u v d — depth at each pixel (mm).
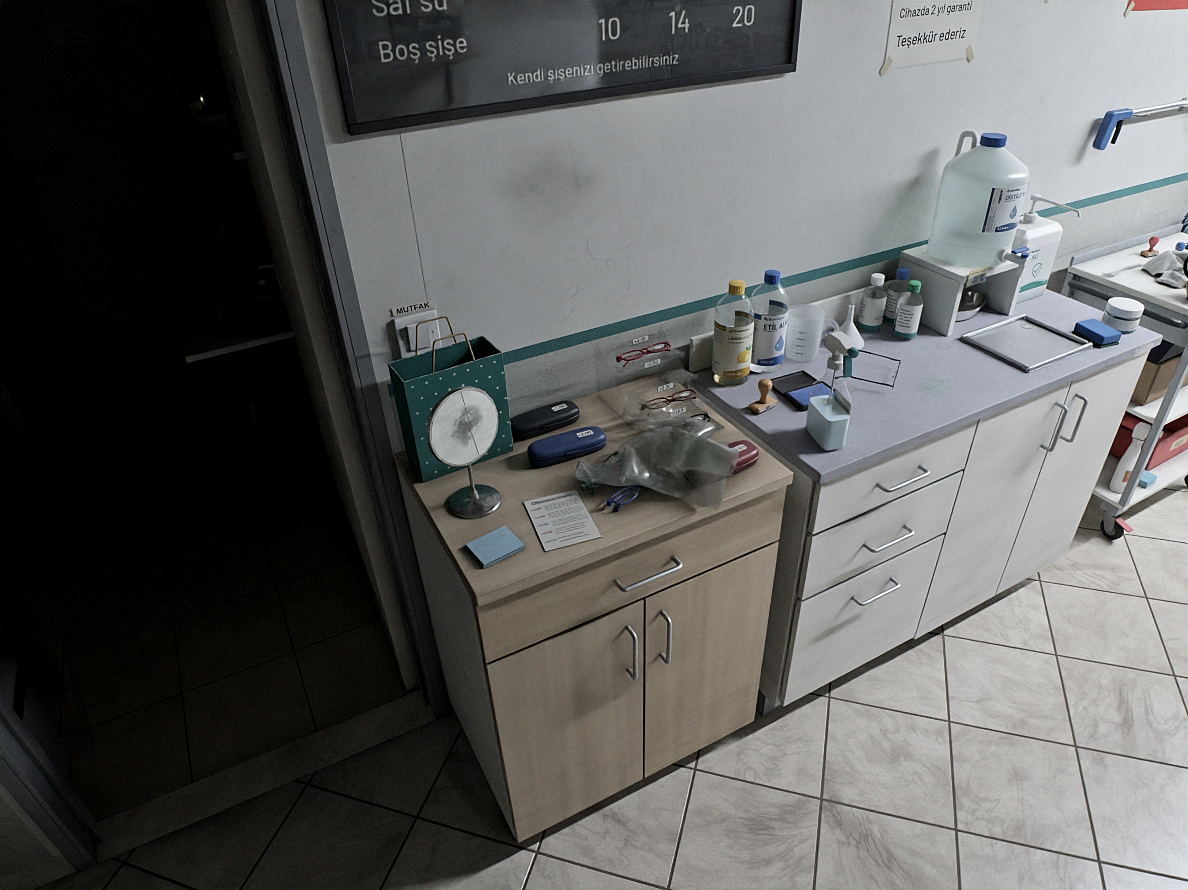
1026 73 1991
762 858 1791
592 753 1710
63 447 3357
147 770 2034
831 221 1923
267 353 3538
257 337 2484
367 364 1521
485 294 1574
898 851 1788
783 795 1919
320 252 1400
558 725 1596
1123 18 2064
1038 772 1934
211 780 2005
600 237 1635
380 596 1998
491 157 1439
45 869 1759
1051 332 2005
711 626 1682
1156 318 2176
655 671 1666
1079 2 1955
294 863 1818
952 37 1813
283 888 1769
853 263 2034
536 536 1397
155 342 3933
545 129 1461
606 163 1556
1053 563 2545
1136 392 2396
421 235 1450
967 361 1902
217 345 2449
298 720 2154
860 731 2059
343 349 1514
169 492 3055
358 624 2445
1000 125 2041
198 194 3695
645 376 1886
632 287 1737
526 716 1530
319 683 2258
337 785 1985
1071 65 2057
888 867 1759
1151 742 1984
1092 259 2463
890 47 1742
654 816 1888
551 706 1552
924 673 2205
